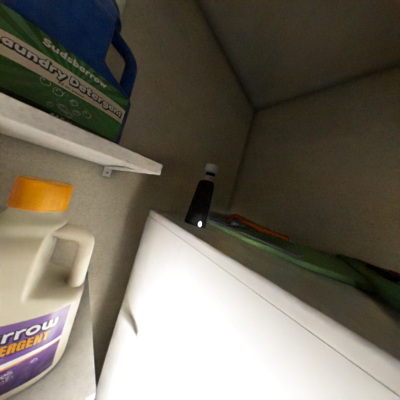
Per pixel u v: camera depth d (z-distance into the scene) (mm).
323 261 275
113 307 477
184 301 222
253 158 880
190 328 202
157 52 438
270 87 759
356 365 97
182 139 563
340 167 576
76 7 168
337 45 520
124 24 367
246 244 291
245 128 905
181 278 239
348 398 95
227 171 839
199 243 228
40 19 151
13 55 143
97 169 379
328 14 453
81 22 174
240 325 155
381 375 89
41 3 150
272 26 518
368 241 480
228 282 177
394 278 228
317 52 557
